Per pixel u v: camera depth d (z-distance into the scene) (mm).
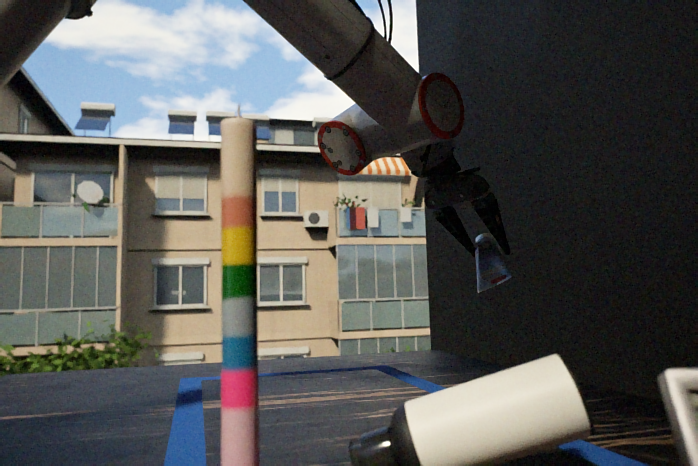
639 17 770
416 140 662
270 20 567
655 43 742
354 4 615
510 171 1091
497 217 814
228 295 330
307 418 585
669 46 720
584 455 430
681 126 702
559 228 940
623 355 797
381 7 627
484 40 1193
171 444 496
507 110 1102
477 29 1224
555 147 952
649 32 752
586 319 873
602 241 839
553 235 956
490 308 1164
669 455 424
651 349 747
